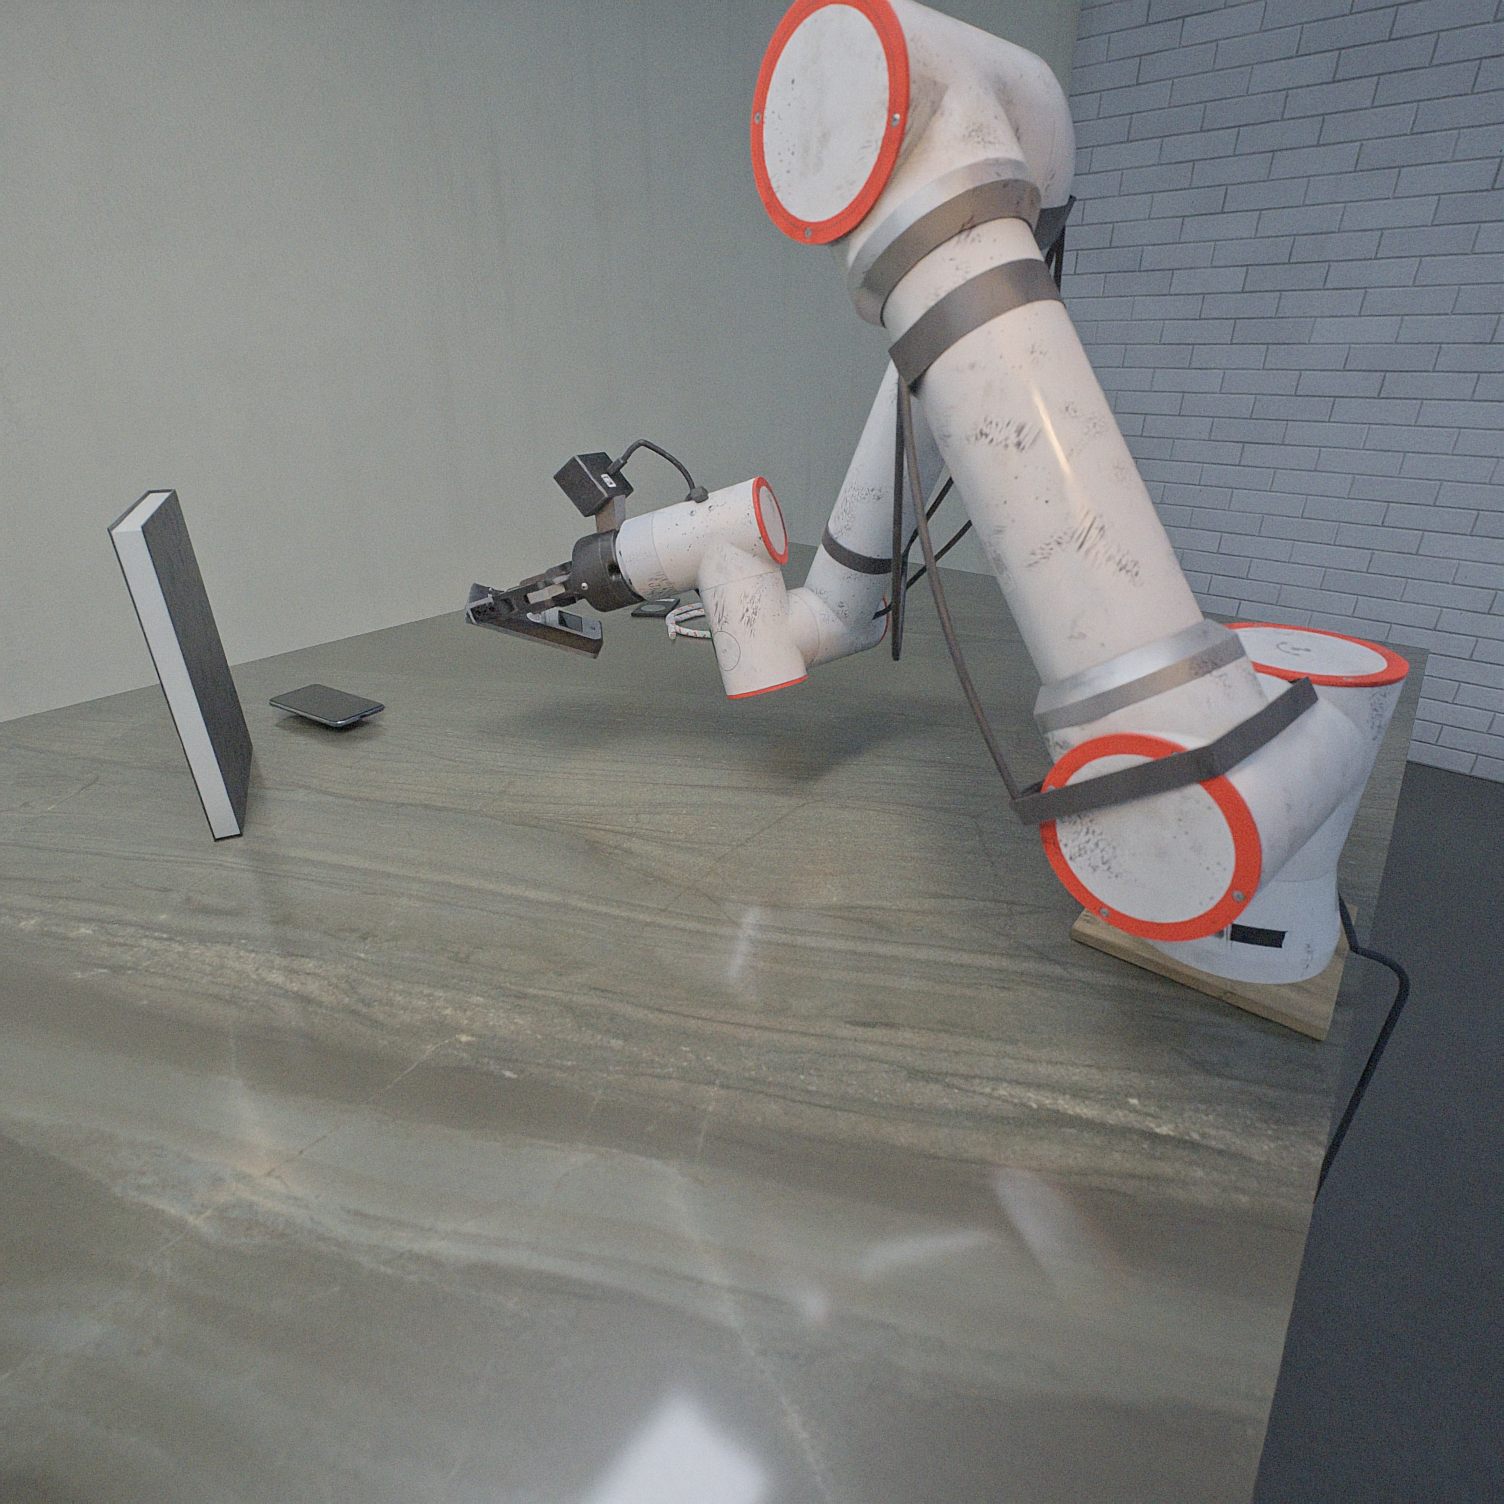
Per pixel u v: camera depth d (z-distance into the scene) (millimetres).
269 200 1125
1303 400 2632
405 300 1298
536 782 831
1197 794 399
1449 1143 1433
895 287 457
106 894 656
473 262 1364
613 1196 423
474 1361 354
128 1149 447
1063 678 452
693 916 634
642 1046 515
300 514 1266
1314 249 2492
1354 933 572
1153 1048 516
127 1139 452
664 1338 362
